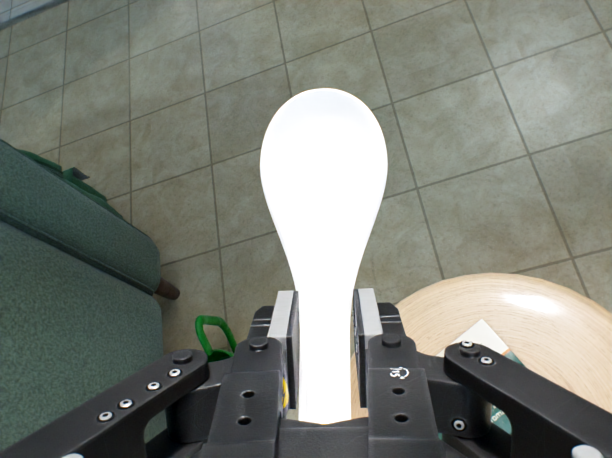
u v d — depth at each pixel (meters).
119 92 1.557
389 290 1.075
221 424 0.100
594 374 0.503
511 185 1.081
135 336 0.922
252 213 1.250
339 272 0.188
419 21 1.315
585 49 1.147
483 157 1.123
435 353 0.555
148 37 1.612
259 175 1.286
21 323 0.692
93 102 1.575
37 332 0.711
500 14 1.249
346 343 0.167
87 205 0.894
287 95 1.355
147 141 1.445
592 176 1.037
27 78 1.720
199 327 0.956
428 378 0.131
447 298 0.572
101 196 1.336
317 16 1.429
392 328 0.158
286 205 0.199
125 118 1.507
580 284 0.969
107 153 1.475
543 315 0.536
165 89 1.502
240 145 1.340
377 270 1.100
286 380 0.142
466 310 0.562
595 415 0.106
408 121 1.214
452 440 0.133
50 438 0.107
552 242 1.013
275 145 0.202
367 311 0.161
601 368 0.503
